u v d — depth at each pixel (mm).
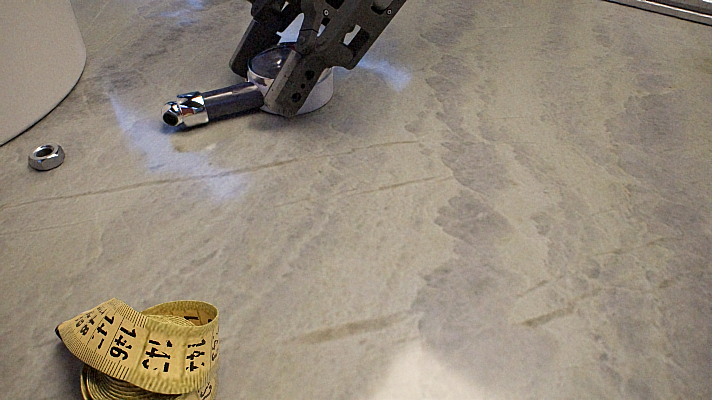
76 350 174
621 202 271
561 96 349
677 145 307
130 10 468
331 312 222
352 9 271
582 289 229
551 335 212
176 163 300
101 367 165
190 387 169
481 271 238
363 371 202
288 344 211
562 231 256
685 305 222
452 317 220
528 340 211
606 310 221
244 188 283
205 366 176
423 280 234
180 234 258
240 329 216
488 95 351
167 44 415
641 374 199
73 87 367
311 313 222
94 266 243
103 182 288
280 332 215
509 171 291
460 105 342
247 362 205
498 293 228
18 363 205
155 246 252
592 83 362
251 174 292
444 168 293
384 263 242
